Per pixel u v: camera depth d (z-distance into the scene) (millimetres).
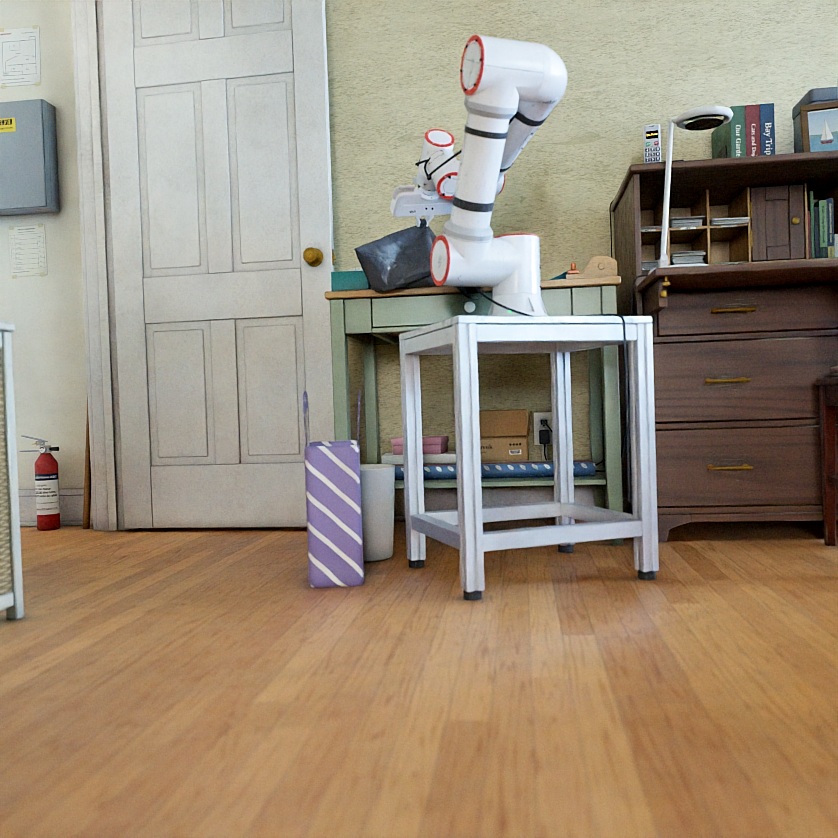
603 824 793
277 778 916
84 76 2890
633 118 2793
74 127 3058
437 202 2243
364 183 2920
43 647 1467
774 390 2269
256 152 2758
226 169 2774
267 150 2751
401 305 2349
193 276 2803
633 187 2307
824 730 995
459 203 1807
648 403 1834
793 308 2257
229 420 2796
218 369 2797
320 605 1709
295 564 2167
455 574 1973
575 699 1126
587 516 2067
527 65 1663
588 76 2809
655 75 2780
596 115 2809
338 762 952
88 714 1131
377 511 2160
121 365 2856
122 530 2910
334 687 1206
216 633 1521
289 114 2740
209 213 2788
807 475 2264
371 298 2375
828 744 955
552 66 1685
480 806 837
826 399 2147
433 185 2163
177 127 2802
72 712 1141
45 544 2650
